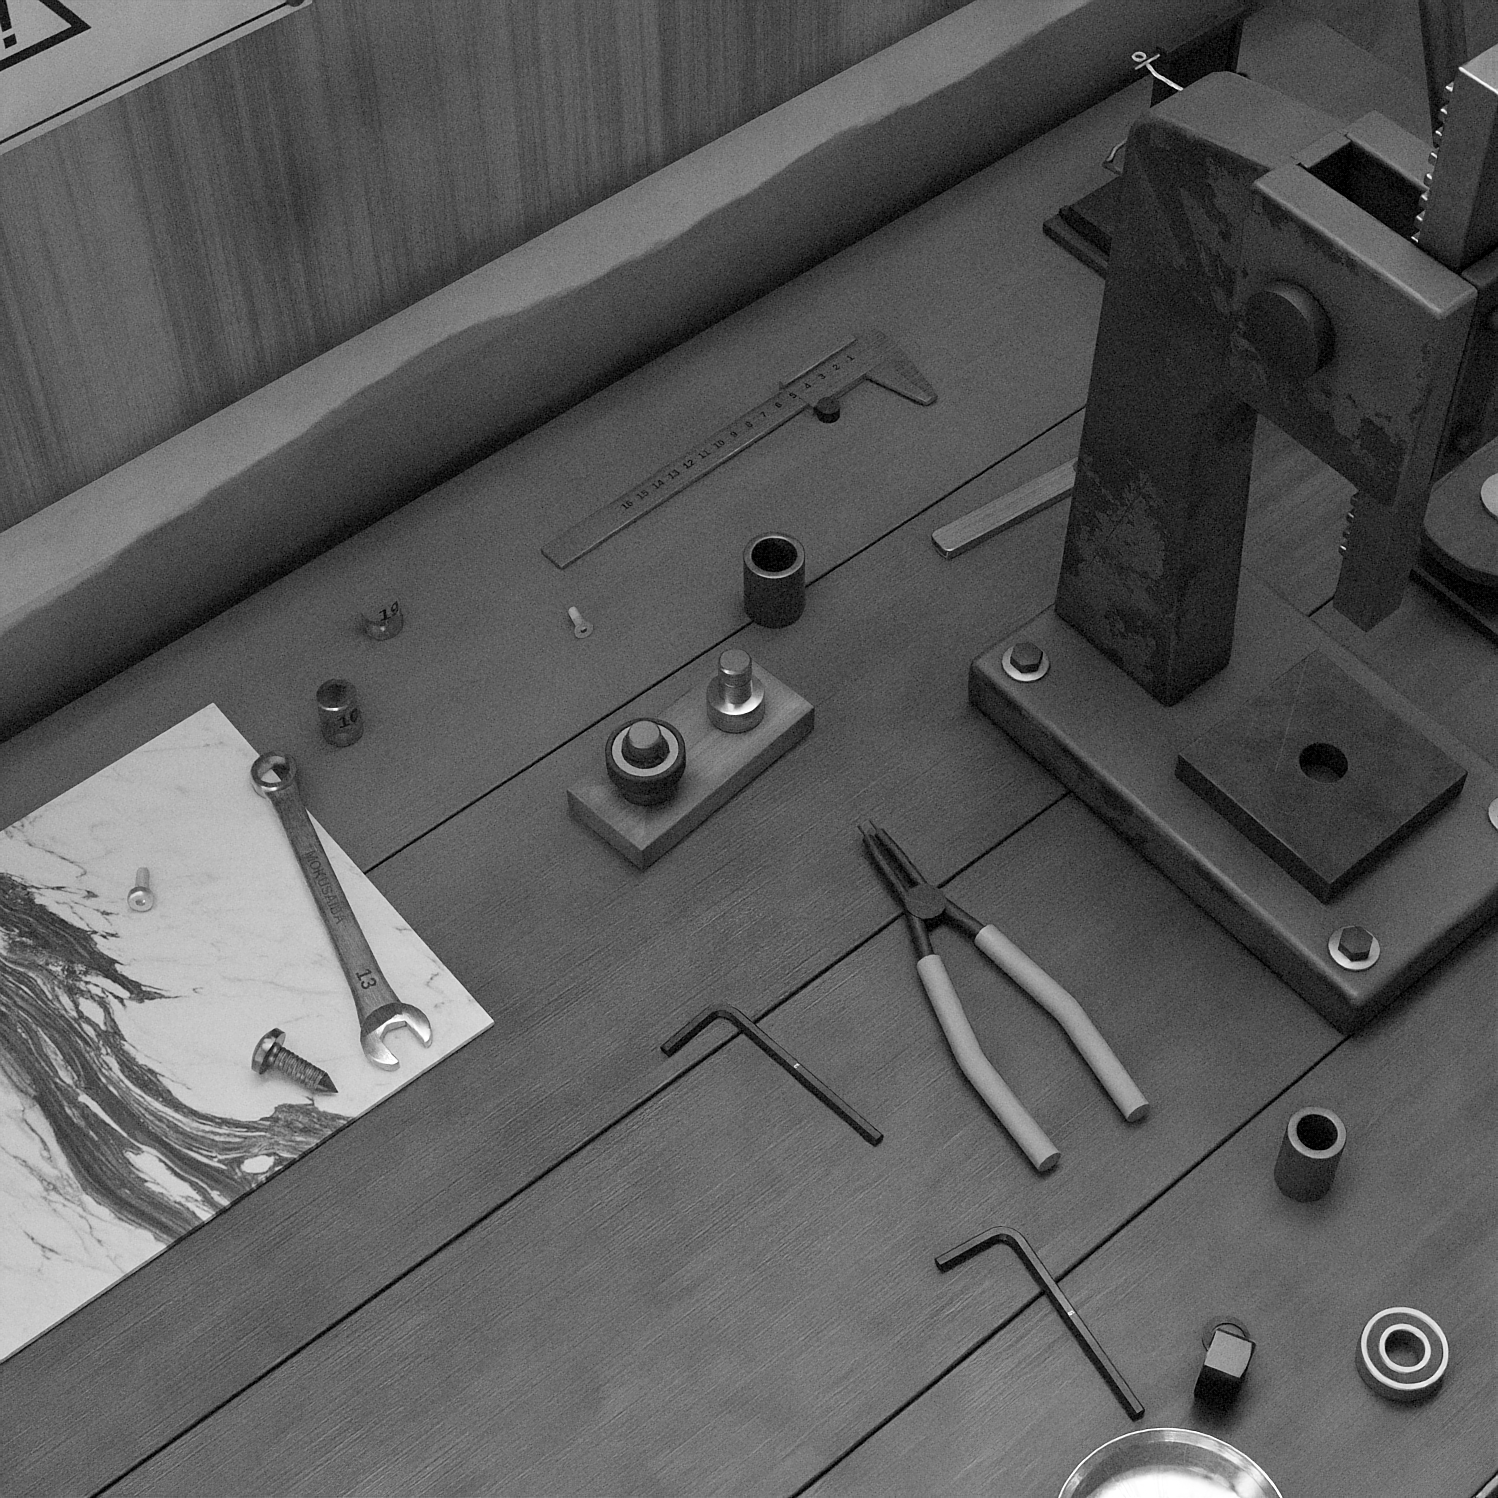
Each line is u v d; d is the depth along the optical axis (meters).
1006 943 1.116
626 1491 0.971
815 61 1.270
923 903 1.131
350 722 1.186
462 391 1.292
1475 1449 0.980
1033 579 1.263
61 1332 1.010
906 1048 1.096
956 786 1.183
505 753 1.195
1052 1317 1.017
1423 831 1.130
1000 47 1.422
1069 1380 1.000
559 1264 1.031
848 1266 1.031
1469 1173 1.057
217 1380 0.998
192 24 0.999
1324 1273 1.029
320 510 1.273
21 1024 1.096
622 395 1.342
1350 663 1.191
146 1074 1.081
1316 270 0.921
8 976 1.112
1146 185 0.994
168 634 1.252
